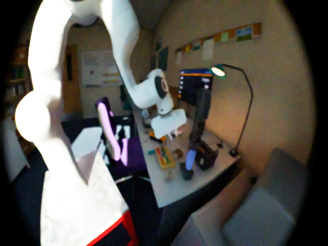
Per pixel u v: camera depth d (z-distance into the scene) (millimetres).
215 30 665
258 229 109
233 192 354
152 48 2713
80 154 1346
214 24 657
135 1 1327
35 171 716
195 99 875
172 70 1581
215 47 710
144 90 343
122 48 254
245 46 449
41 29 85
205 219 271
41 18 75
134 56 2667
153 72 392
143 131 761
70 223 189
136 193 1017
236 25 467
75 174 267
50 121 143
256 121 454
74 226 188
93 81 2421
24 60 584
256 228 115
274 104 329
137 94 359
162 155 494
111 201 314
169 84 1735
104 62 2372
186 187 367
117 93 2867
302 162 161
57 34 126
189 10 937
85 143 1626
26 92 780
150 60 2896
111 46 2296
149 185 1138
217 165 483
